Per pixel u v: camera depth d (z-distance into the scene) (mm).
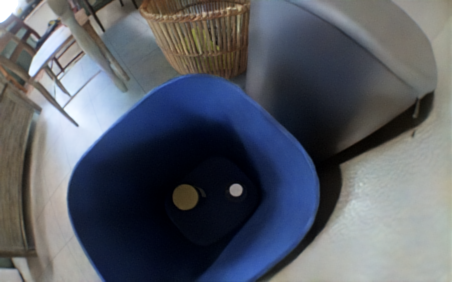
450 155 58
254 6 184
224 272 238
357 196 199
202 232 574
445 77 89
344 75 148
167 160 457
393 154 176
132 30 1029
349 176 280
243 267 210
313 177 202
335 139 250
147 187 477
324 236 191
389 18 94
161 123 328
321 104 210
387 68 101
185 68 579
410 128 162
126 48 947
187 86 283
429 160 90
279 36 183
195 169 653
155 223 469
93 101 811
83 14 460
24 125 681
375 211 135
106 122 753
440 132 85
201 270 326
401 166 140
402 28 91
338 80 160
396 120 229
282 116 316
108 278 168
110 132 242
